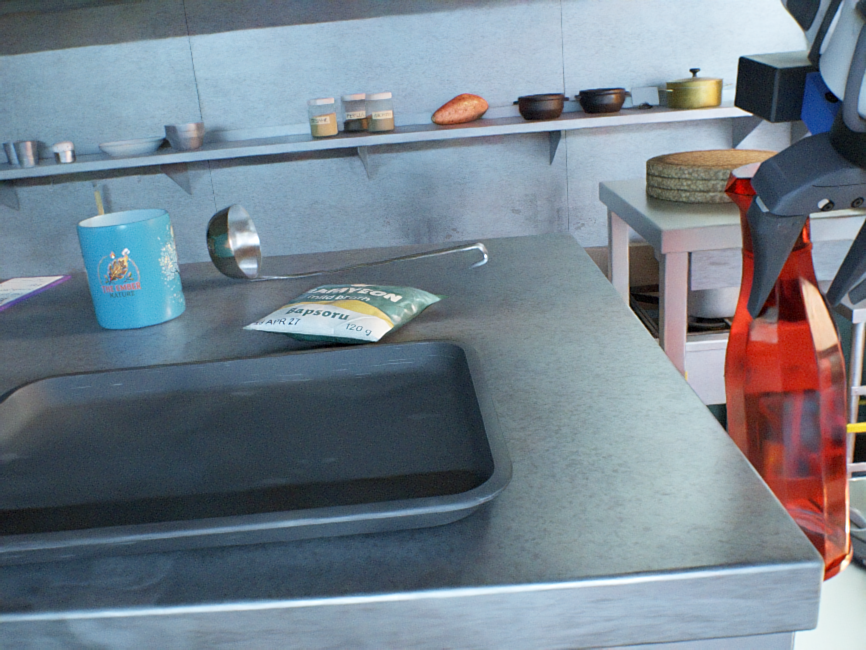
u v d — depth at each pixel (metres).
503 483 0.395
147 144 2.531
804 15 0.422
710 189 0.805
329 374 0.595
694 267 0.788
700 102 2.422
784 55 0.485
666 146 2.704
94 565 0.393
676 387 0.539
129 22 2.578
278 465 0.473
